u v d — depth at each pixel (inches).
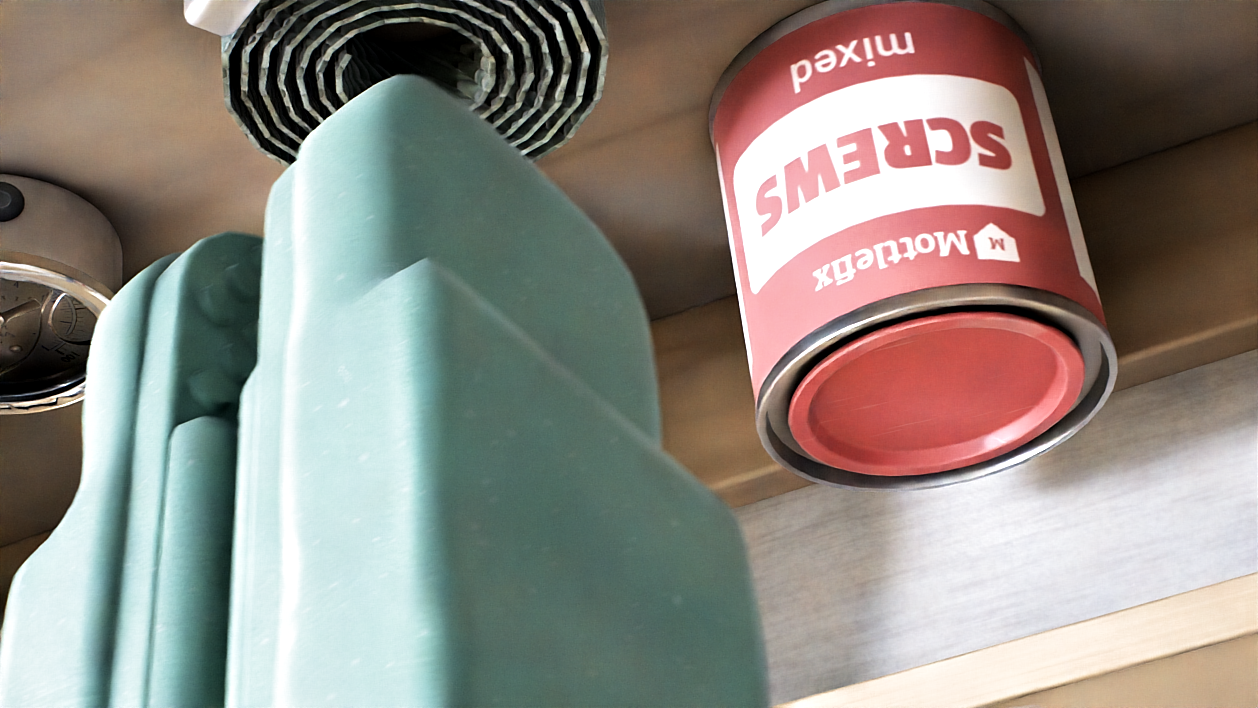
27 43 18.34
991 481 21.86
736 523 5.09
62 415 23.88
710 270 22.84
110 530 4.72
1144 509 21.04
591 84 18.49
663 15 19.06
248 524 4.40
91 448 5.10
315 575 4.04
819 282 18.07
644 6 18.93
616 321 5.46
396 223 4.78
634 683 4.20
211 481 4.73
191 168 20.21
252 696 4.02
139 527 4.71
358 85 18.28
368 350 4.36
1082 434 21.64
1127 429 21.46
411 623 3.76
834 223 18.17
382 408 4.21
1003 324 17.91
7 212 19.48
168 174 20.25
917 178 18.08
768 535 22.71
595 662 4.10
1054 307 17.74
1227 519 20.64
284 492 4.28
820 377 18.35
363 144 4.96
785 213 18.60
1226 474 20.82
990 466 20.29
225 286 5.42
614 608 4.33
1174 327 20.88
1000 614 21.25
